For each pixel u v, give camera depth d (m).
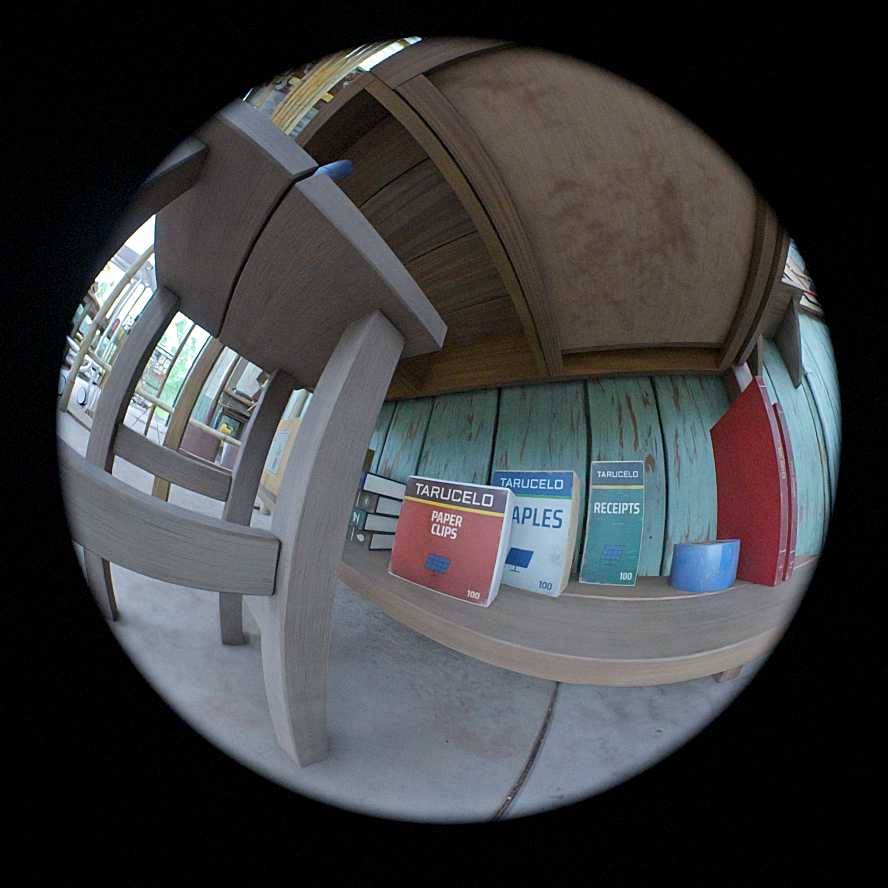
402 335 0.160
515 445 0.473
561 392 0.461
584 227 0.166
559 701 0.145
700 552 0.107
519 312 0.300
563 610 0.122
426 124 0.079
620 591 0.149
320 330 0.169
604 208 0.133
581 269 0.221
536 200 0.156
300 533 0.091
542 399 0.480
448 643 0.093
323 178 0.061
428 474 0.562
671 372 0.290
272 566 0.080
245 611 0.204
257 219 0.064
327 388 0.122
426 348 0.175
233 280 0.106
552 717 0.114
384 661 0.237
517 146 0.099
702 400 0.269
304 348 0.198
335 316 0.151
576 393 0.441
